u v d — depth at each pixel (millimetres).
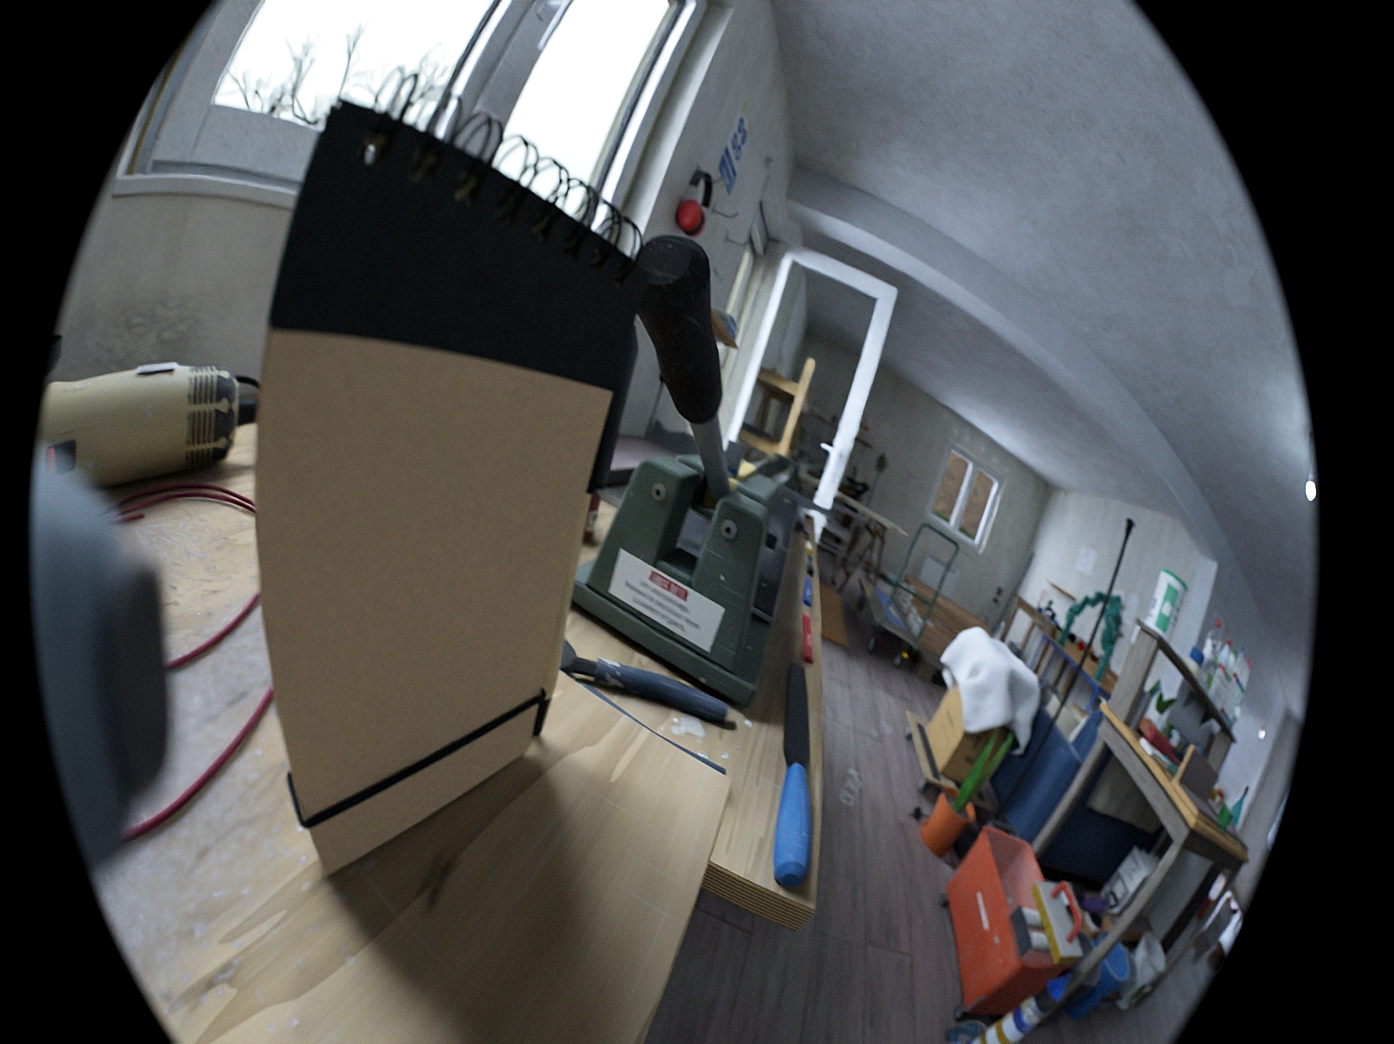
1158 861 652
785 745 363
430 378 65
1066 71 374
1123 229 697
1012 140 880
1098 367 1623
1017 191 1122
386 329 53
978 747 1576
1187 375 826
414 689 87
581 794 144
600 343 103
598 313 97
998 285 1835
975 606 5780
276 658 50
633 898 114
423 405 66
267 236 238
